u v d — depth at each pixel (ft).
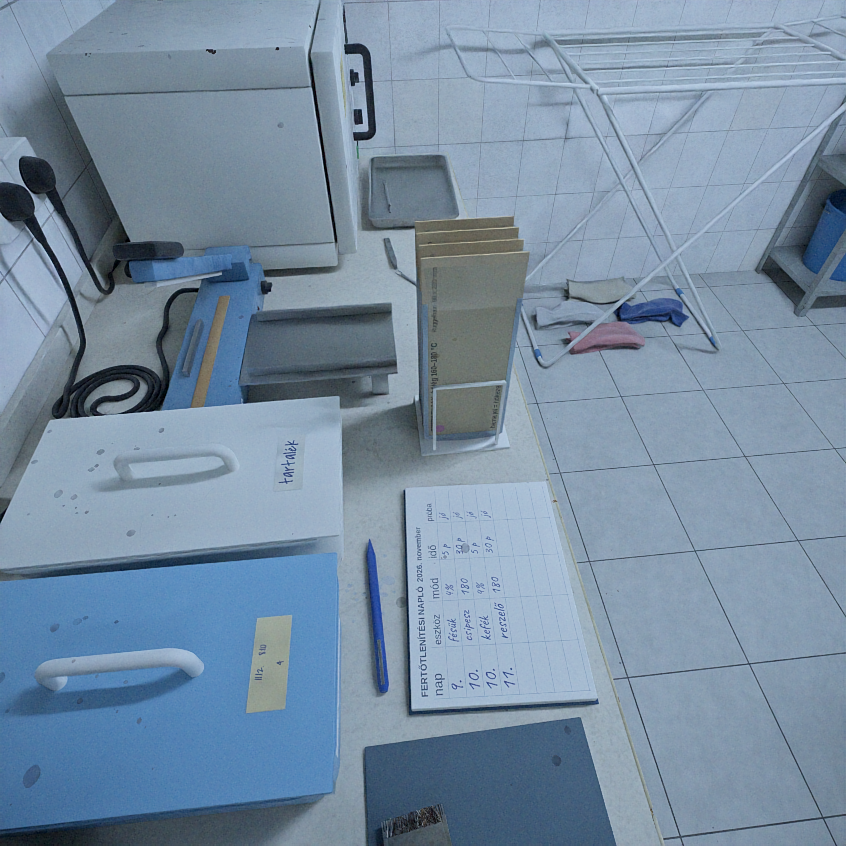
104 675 1.182
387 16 5.156
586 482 5.371
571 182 6.577
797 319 7.080
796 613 4.477
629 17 5.363
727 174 6.706
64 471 1.554
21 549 1.388
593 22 5.363
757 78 5.909
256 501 1.481
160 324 2.477
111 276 2.702
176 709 1.136
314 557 1.368
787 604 4.528
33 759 1.077
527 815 1.242
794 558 4.807
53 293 2.340
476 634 1.500
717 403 6.080
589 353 6.661
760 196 6.979
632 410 6.017
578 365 6.517
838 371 6.415
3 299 2.029
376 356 2.034
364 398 2.152
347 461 1.942
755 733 3.894
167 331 2.443
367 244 2.930
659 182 6.693
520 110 5.904
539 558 1.653
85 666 1.098
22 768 1.067
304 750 1.084
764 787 3.678
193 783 1.049
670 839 3.494
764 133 6.370
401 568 1.664
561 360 6.579
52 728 1.114
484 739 1.345
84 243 2.619
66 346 2.315
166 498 1.490
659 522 5.062
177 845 1.218
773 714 3.976
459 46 5.399
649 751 3.824
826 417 5.928
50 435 1.646
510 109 5.886
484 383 1.730
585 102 5.691
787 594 4.586
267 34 2.111
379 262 2.811
